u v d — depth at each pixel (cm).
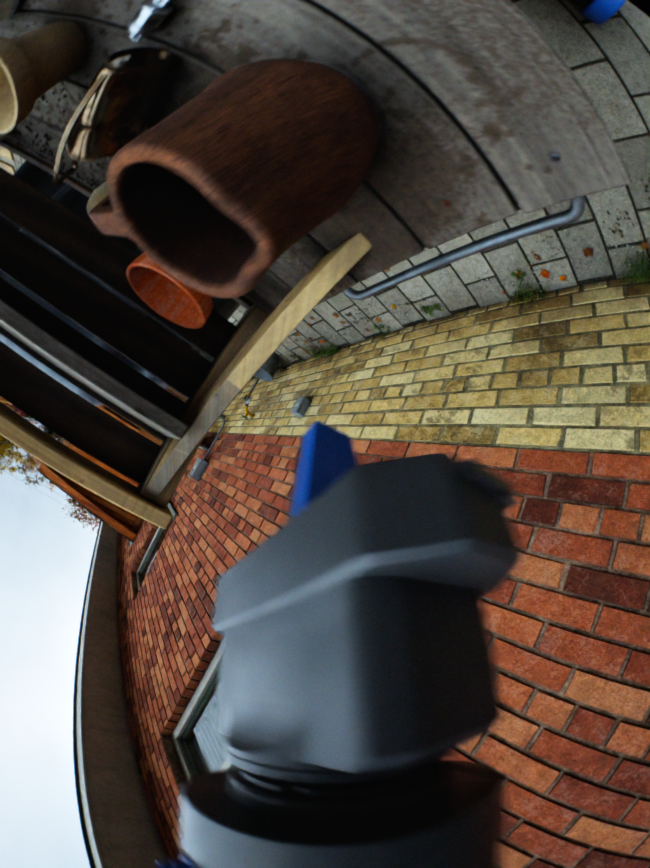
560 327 88.6
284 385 266.5
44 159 27.7
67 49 8.3
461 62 9.1
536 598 59.9
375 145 15.8
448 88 11.5
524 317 104.4
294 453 191.1
